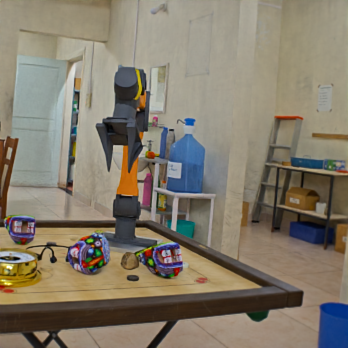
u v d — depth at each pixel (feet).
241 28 11.239
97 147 20.013
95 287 3.557
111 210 17.969
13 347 6.996
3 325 2.764
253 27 11.365
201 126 12.502
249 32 11.327
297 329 8.434
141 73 4.097
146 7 16.295
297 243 15.888
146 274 3.985
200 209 12.266
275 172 19.683
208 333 8.076
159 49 15.139
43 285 3.502
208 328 8.295
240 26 11.227
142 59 16.321
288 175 18.197
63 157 25.763
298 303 3.586
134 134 3.735
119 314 3.035
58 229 5.451
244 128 11.380
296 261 13.439
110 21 19.583
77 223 5.624
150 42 15.806
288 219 18.717
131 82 3.776
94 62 21.156
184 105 13.416
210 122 12.112
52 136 25.434
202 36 12.740
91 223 5.688
